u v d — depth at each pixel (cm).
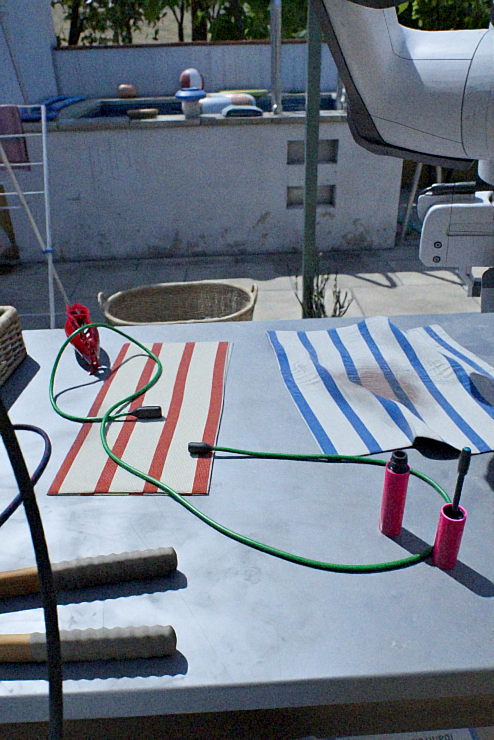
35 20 410.4
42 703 36.5
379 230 359.2
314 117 198.3
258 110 322.8
